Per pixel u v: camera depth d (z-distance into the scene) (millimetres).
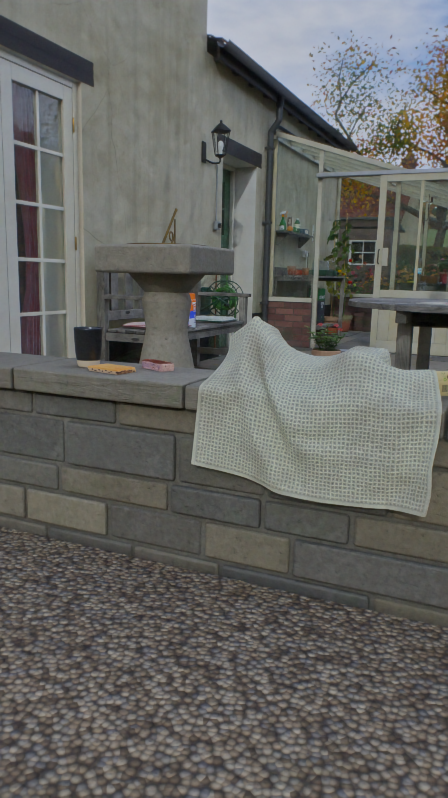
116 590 1468
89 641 1262
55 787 903
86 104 4251
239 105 6442
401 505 1322
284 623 1345
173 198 5422
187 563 1598
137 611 1379
